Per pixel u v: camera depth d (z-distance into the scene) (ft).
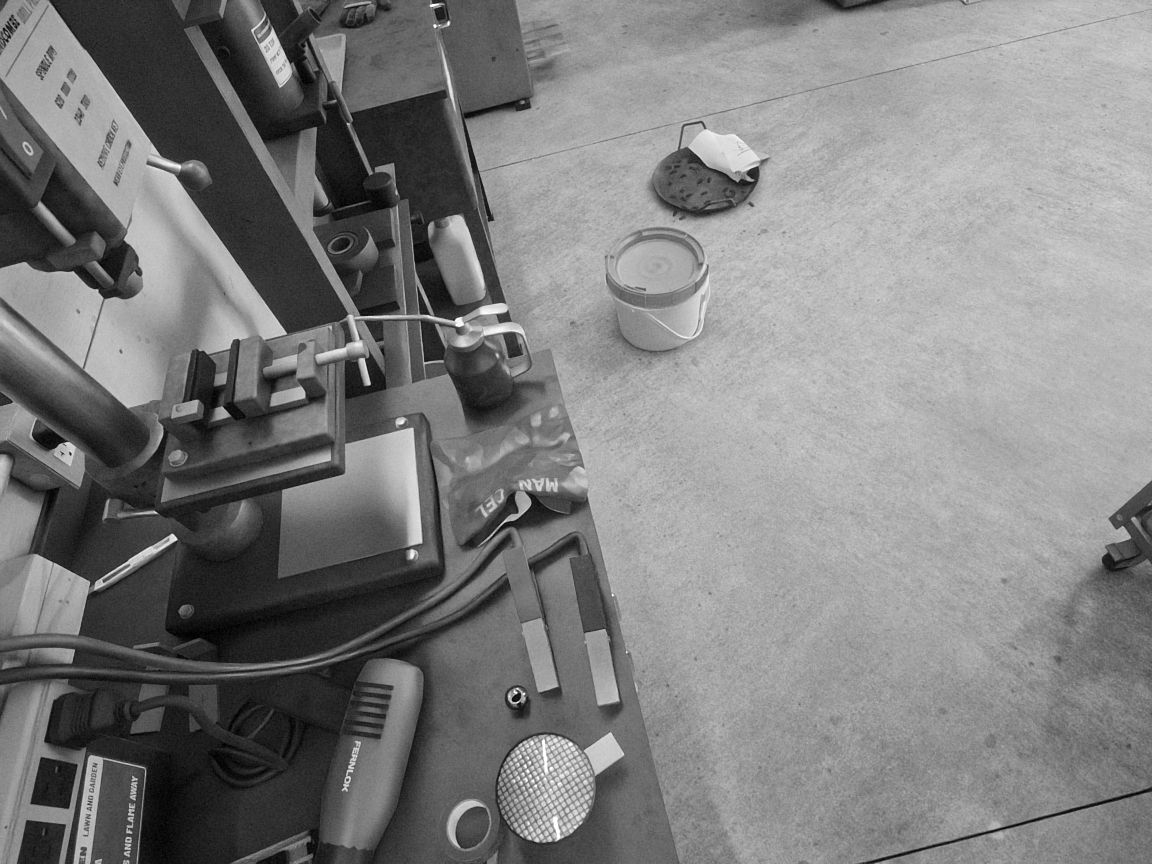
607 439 6.481
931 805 4.479
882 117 8.653
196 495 2.024
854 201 7.848
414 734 2.294
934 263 7.142
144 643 2.627
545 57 9.851
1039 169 7.718
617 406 6.682
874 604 5.266
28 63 1.246
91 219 1.380
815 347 6.744
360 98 4.913
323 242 4.084
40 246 1.402
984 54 9.120
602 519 6.014
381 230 4.303
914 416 6.148
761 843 4.498
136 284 1.707
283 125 3.250
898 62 9.289
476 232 5.884
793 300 7.130
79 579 1.828
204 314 4.691
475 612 2.508
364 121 4.895
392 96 4.863
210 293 4.853
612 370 6.946
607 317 7.369
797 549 5.604
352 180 4.739
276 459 2.056
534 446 2.876
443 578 2.603
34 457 2.665
